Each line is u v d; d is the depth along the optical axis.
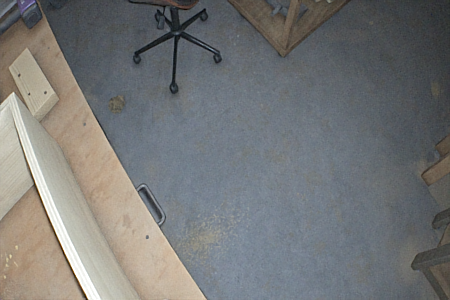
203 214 1.573
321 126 1.777
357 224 1.580
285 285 1.463
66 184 0.574
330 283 1.468
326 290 1.456
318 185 1.650
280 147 1.718
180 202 1.589
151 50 1.918
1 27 0.818
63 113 0.759
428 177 1.634
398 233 1.565
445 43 2.149
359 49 2.011
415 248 1.534
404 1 2.277
